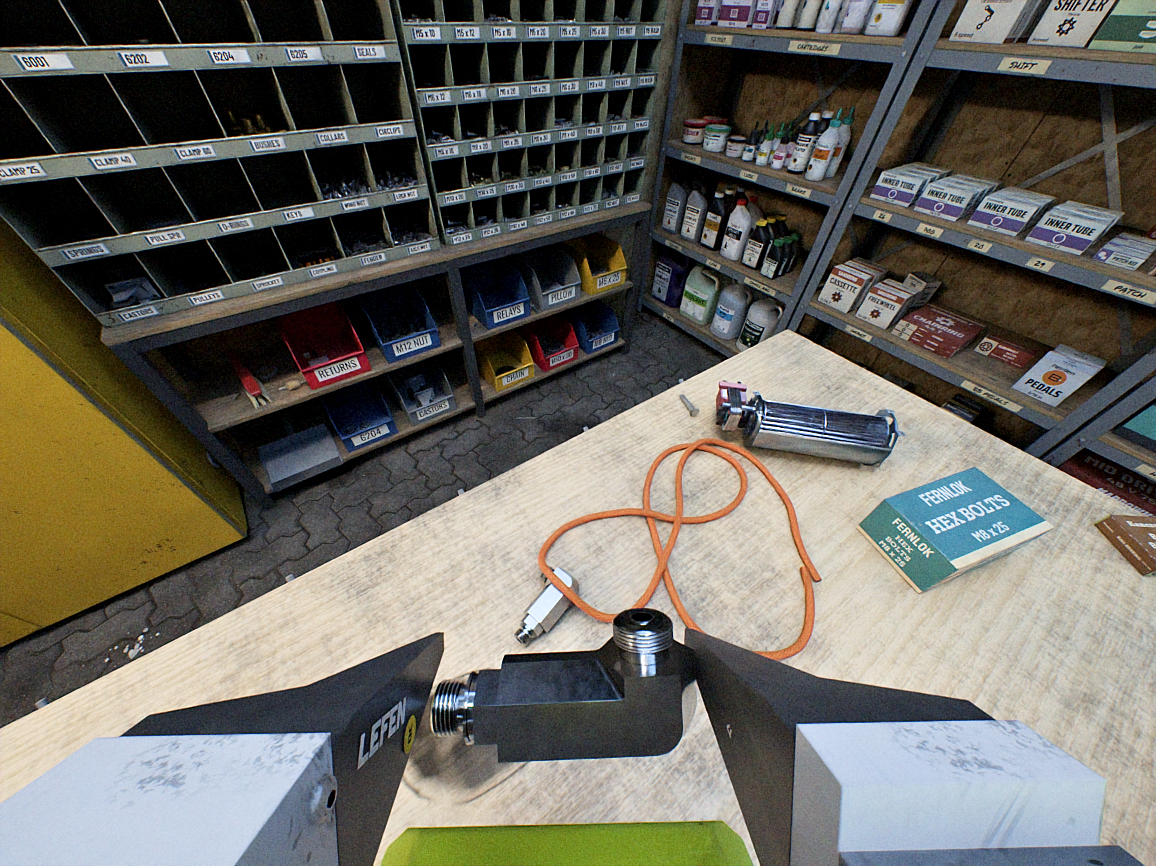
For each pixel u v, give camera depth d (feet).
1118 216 3.555
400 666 0.316
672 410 1.872
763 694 0.258
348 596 1.267
